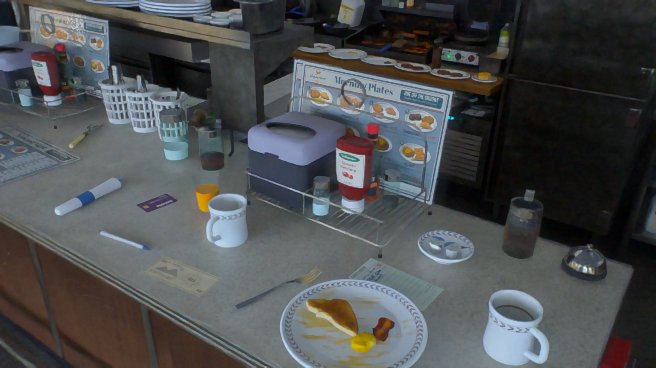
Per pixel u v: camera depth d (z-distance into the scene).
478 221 1.311
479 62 3.304
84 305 1.906
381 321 0.961
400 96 1.278
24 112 1.935
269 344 0.931
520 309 0.928
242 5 1.662
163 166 1.558
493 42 3.624
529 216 1.115
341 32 3.915
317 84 1.410
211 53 1.739
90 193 1.356
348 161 1.201
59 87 1.877
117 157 1.608
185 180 1.481
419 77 3.227
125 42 2.042
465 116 3.381
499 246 1.215
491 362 0.904
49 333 2.202
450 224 1.296
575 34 2.747
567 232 3.364
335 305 0.987
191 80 4.737
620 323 2.633
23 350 1.947
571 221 3.106
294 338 0.918
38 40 2.077
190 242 1.209
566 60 2.814
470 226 1.289
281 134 1.245
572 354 0.924
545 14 2.794
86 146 1.677
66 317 2.039
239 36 1.604
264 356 0.906
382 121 1.320
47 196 1.389
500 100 3.087
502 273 1.125
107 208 1.339
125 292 1.101
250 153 1.293
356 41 3.851
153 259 1.149
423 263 1.151
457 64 3.478
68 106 2.001
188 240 1.216
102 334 1.906
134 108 1.751
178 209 1.339
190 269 1.118
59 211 1.292
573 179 3.014
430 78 3.190
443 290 1.071
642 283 2.919
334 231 1.259
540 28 2.831
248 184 1.466
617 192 2.906
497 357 0.901
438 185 3.804
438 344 0.938
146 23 1.825
